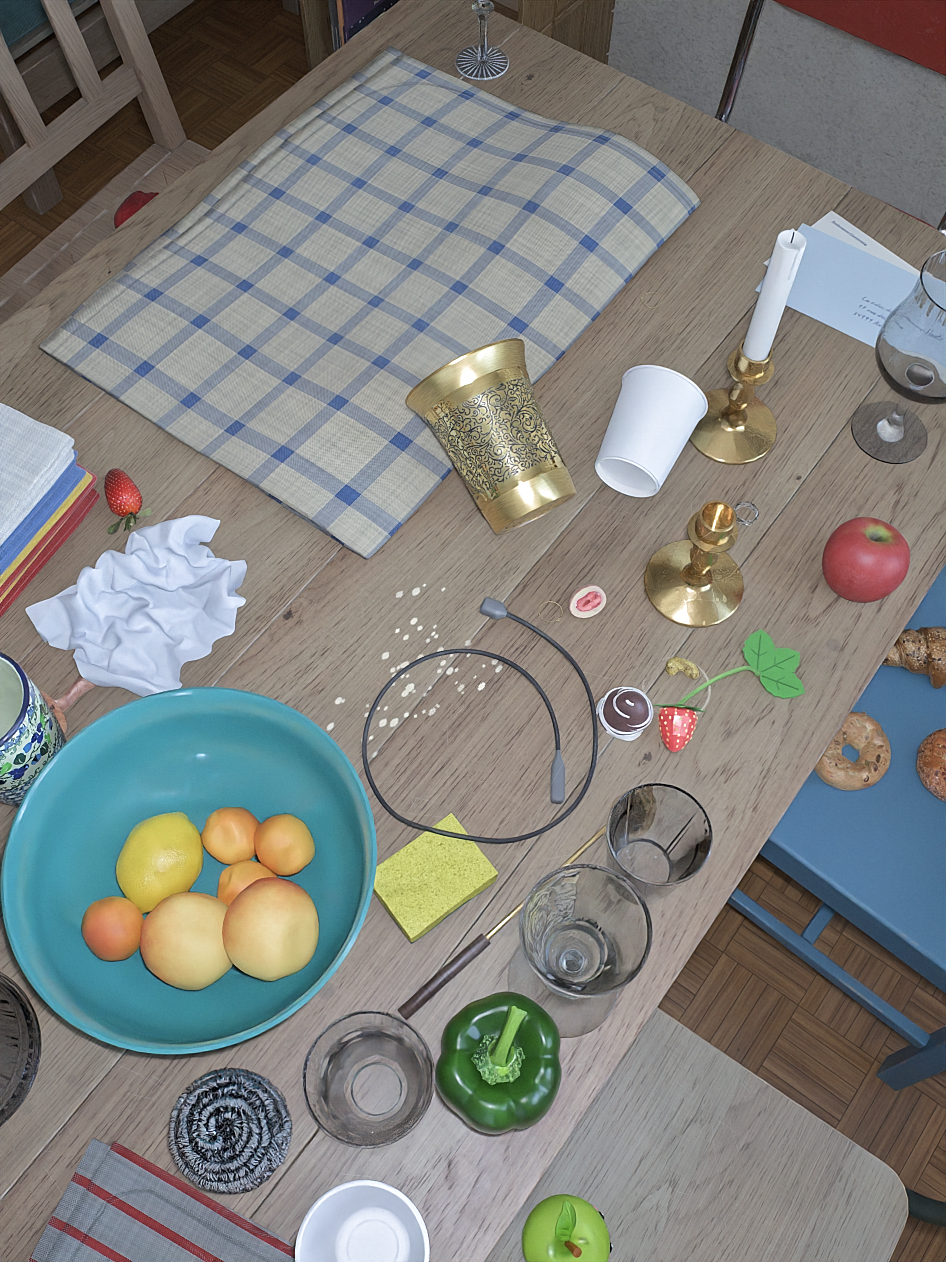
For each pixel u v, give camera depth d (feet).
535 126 3.994
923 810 3.983
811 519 3.342
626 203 3.745
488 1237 2.508
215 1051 2.675
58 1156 2.567
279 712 2.700
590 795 2.965
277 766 2.843
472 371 3.050
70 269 3.739
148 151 5.374
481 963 2.774
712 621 3.172
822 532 3.323
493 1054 2.395
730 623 3.189
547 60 4.219
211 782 2.872
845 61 6.121
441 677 3.108
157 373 3.525
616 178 3.773
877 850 3.918
